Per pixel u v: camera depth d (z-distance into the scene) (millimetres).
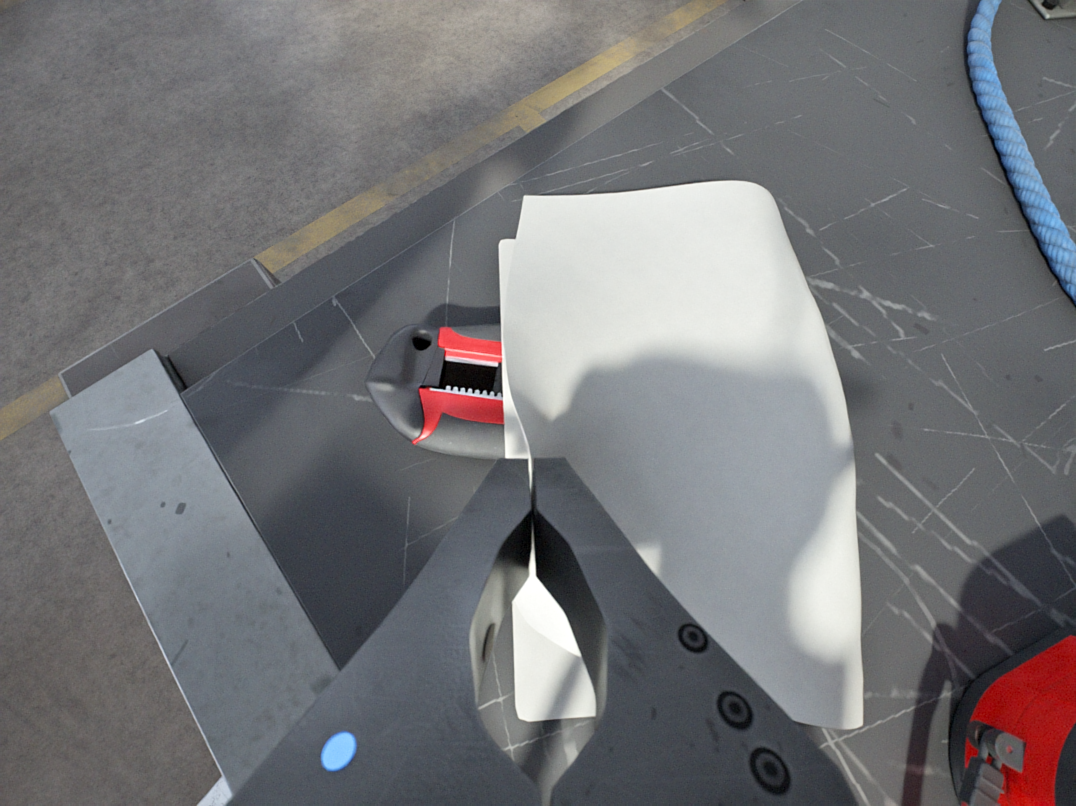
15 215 1358
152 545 174
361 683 69
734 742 63
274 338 204
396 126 1491
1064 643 158
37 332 1228
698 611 144
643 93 267
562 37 1646
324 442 188
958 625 168
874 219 230
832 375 158
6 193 1386
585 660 95
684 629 78
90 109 1506
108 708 940
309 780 58
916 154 245
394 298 211
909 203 234
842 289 216
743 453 149
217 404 193
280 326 214
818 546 142
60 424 190
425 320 208
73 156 1437
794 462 147
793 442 148
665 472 150
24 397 1165
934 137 249
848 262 221
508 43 1632
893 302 214
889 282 217
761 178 238
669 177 237
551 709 157
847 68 267
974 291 216
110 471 183
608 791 58
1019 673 154
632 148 244
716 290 172
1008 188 238
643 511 147
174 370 206
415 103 1527
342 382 197
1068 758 123
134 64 1579
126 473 183
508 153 251
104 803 886
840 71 266
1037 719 136
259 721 155
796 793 58
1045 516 181
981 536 178
